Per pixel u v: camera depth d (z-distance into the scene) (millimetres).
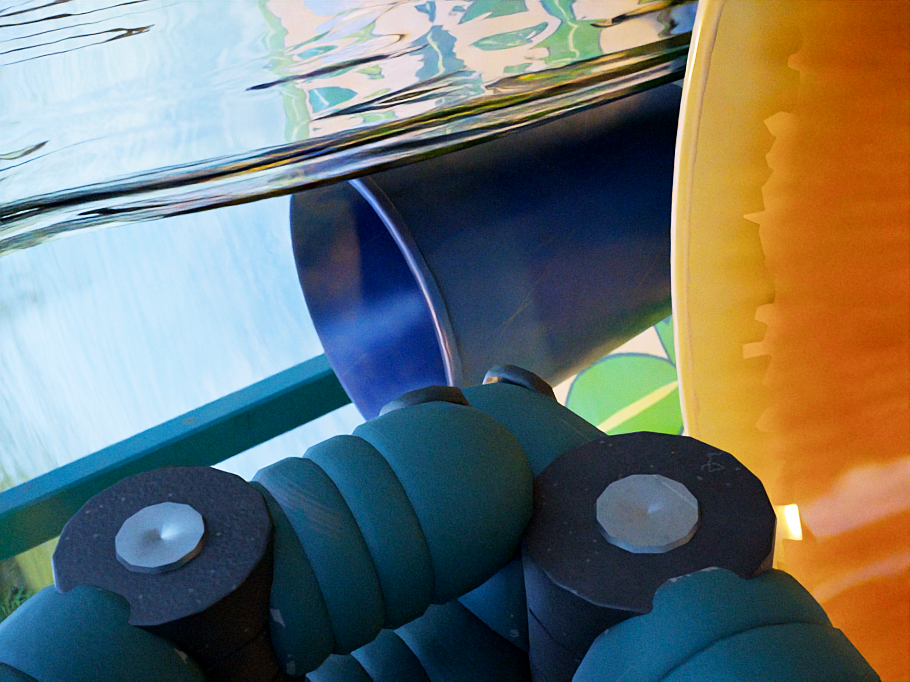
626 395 397
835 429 203
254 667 90
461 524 95
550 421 113
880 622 211
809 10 163
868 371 198
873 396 200
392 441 97
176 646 85
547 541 100
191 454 1057
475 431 98
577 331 285
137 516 92
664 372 374
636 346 381
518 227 273
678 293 191
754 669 87
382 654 110
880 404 201
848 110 174
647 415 391
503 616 107
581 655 99
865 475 205
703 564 96
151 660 83
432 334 332
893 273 190
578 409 427
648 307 299
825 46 167
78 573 88
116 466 1025
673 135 299
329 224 317
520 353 275
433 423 98
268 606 90
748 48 166
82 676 81
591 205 282
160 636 84
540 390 122
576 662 100
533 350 278
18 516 992
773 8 162
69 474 1023
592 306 284
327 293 325
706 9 162
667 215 293
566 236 278
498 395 116
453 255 264
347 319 327
